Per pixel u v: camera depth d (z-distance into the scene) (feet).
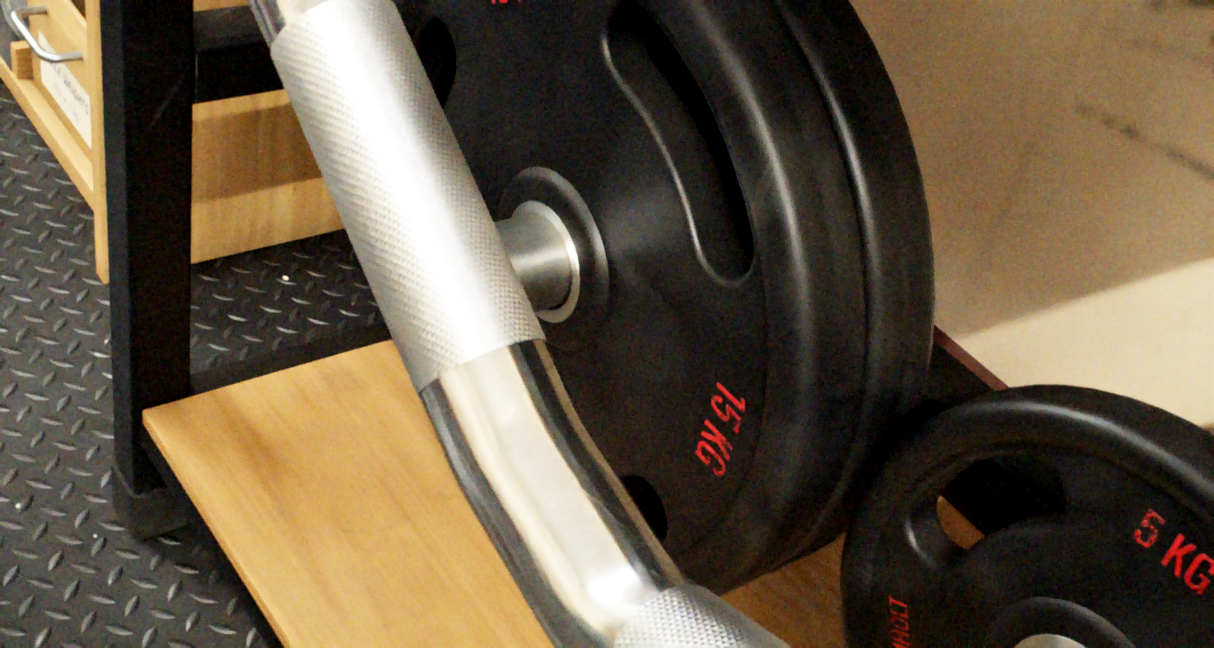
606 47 2.158
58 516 3.316
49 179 4.296
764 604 2.968
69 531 3.289
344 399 3.203
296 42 0.954
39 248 4.041
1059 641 1.844
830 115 1.980
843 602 2.168
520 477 0.882
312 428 3.114
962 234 3.346
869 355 2.040
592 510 0.872
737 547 2.163
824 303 1.936
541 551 0.867
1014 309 3.280
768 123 1.899
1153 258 2.955
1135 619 1.754
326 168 0.953
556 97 2.285
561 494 0.875
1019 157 3.161
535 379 0.911
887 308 2.015
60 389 3.632
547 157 2.349
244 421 3.091
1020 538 1.870
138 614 3.148
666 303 2.189
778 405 2.001
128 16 2.485
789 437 2.003
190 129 2.704
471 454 0.901
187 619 3.163
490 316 0.912
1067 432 1.746
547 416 0.903
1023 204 3.184
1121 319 3.055
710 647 0.791
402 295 0.920
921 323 2.069
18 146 4.395
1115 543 1.749
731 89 1.913
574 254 2.319
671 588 0.840
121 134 2.651
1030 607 1.875
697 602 0.828
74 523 3.309
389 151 0.930
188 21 2.559
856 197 1.981
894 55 3.374
